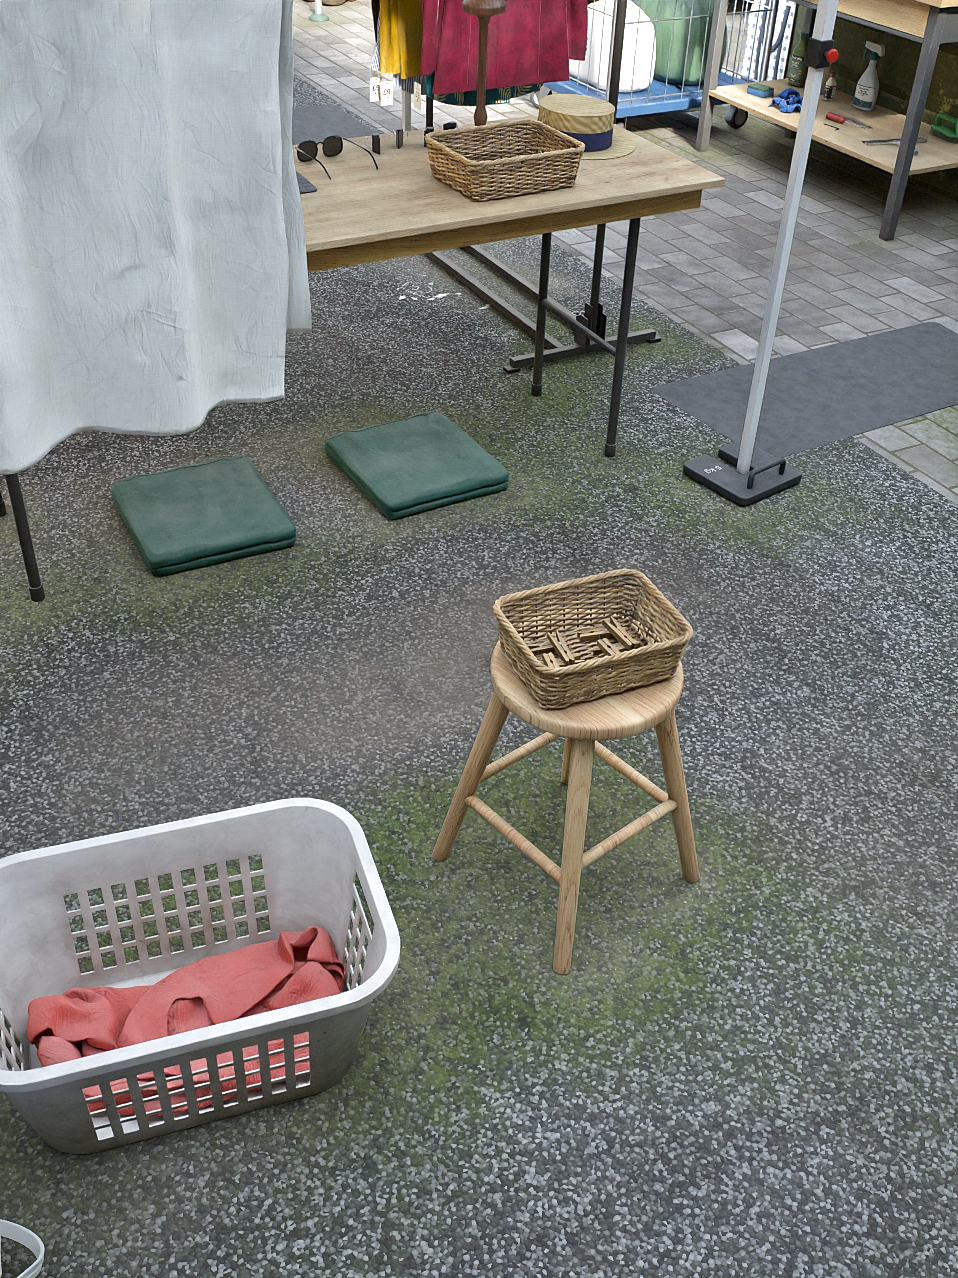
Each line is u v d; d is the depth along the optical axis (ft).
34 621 8.882
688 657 8.793
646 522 10.157
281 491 10.354
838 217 15.978
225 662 8.590
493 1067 6.190
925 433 11.502
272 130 5.288
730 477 10.579
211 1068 5.539
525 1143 5.879
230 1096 5.931
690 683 8.570
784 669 8.722
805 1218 5.637
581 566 9.635
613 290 13.879
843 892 7.147
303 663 8.608
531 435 11.233
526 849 6.613
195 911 6.894
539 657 6.331
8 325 5.106
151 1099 5.569
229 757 7.858
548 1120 5.975
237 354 5.884
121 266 5.248
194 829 6.195
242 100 5.177
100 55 4.800
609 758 7.179
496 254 14.606
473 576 9.485
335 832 6.309
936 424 11.661
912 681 8.662
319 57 21.427
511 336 12.856
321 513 10.110
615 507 10.322
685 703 8.403
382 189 9.063
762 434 11.378
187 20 4.960
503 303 13.203
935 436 11.465
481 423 11.379
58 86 4.845
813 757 8.026
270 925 6.625
